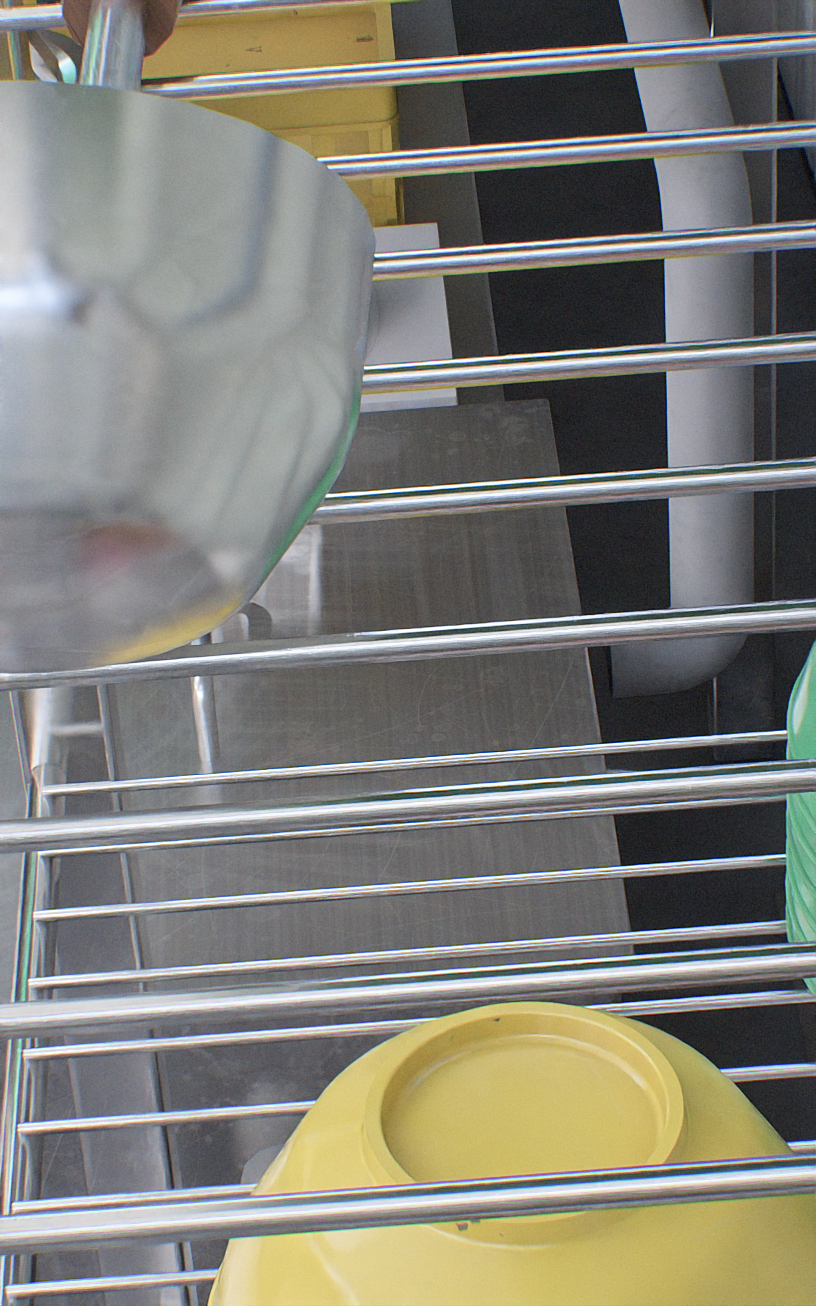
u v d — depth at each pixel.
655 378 2.341
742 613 0.384
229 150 0.343
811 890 0.912
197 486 0.343
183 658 0.383
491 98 2.716
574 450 2.270
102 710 1.034
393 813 0.359
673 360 0.433
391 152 0.482
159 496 0.341
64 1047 0.932
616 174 2.595
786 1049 1.771
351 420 0.363
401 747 1.545
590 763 1.527
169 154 0.339
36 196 0.333
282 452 0.351
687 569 1.654
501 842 1.484
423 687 1.583
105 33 0.483
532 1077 0.742
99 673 0.383
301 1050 1.428
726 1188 0.310
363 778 1.528
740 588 1.660
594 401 2.321
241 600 0.364
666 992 1.813
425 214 2.186
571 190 2.578
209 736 1.537
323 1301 0.711
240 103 2.042
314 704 1.577
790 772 0.359
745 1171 0.310
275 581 1.663
